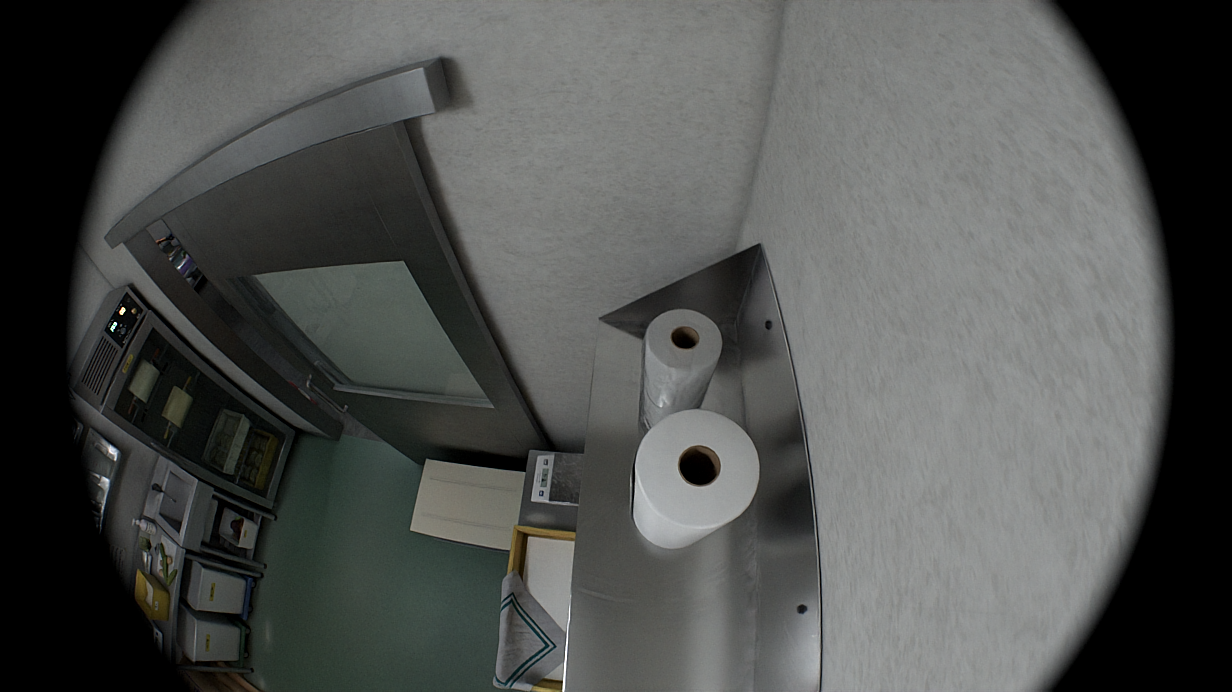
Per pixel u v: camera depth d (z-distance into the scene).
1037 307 0.101
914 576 0.162
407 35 0.380
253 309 0.889
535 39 0.409
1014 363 0.116
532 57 0.432
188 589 0.962
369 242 0.662
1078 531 0.060
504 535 1.578
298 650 1.330
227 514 1.592
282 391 1.736
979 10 0.084
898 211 0.212
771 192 0.489
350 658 1.390
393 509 2.002
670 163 0.572
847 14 0.214
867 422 0.253
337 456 2.186
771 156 0.476
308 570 1.684
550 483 1.319
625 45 0.416
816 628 0.256
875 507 0.224
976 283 0.143
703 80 0.451
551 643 1.010
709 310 0.675
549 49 0.422
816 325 0.358
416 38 0.387
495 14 0.373
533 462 1.416
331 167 0.508
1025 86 0.079
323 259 0.699
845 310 0.298
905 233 0.206
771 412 0.473
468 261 0.778
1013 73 0.083
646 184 0.609
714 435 0.343
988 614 0.093
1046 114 0.072
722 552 0.473
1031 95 0.077
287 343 1.062
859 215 0.266
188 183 0.446
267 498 1.764
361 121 0.435
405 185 0.555
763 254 0.526
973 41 0.100
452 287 0.772
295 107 0.414
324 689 1.210
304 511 1.923
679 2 0.359
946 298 0.169
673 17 0.377
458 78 0.451
